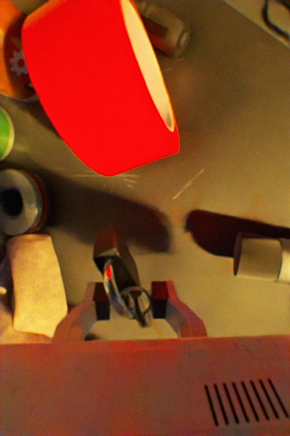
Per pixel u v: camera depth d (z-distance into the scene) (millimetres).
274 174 187
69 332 117
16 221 247
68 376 93
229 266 204
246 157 192
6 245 266
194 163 205
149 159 157
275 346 106
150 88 193
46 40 115
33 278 228
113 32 104
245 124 190
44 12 120
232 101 191
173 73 204
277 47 178
